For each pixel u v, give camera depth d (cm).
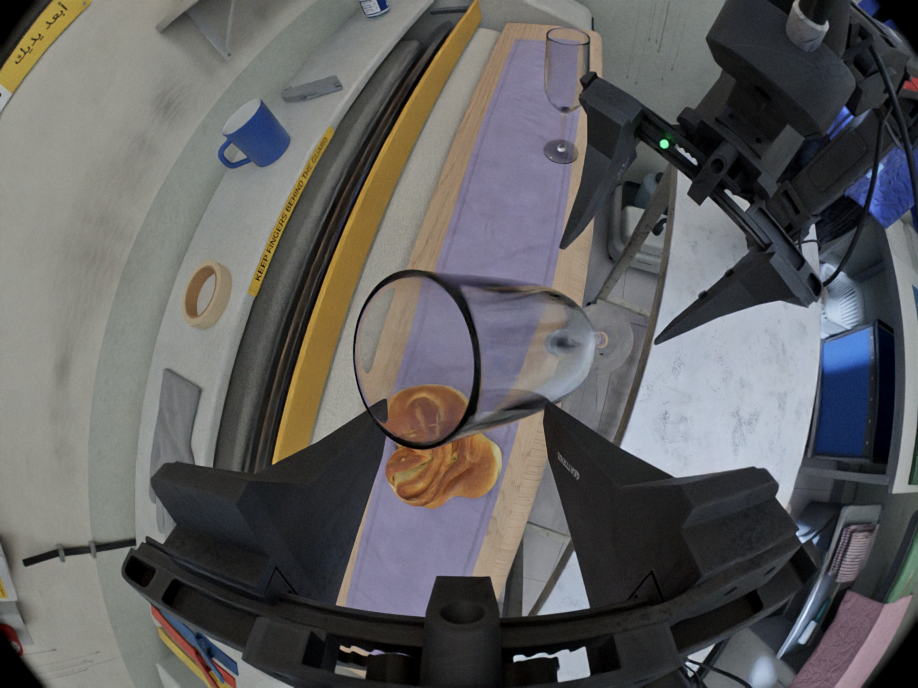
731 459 32.5
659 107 87.3
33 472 17.1
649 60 70.3
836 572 40.6
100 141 22.7
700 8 42.2
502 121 50.2
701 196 12.4
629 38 65.5
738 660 60.5
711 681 65.2
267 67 47.3
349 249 42.8
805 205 23.1
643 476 6.9
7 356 14.3
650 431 36.1
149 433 38.6
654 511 5.3
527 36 56.5
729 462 32.5
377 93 63.9
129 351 38.7
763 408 32.7
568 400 112.7
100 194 26.5
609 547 6.7
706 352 36.5
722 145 9.7
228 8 30.1
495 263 44.4
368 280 48.8
